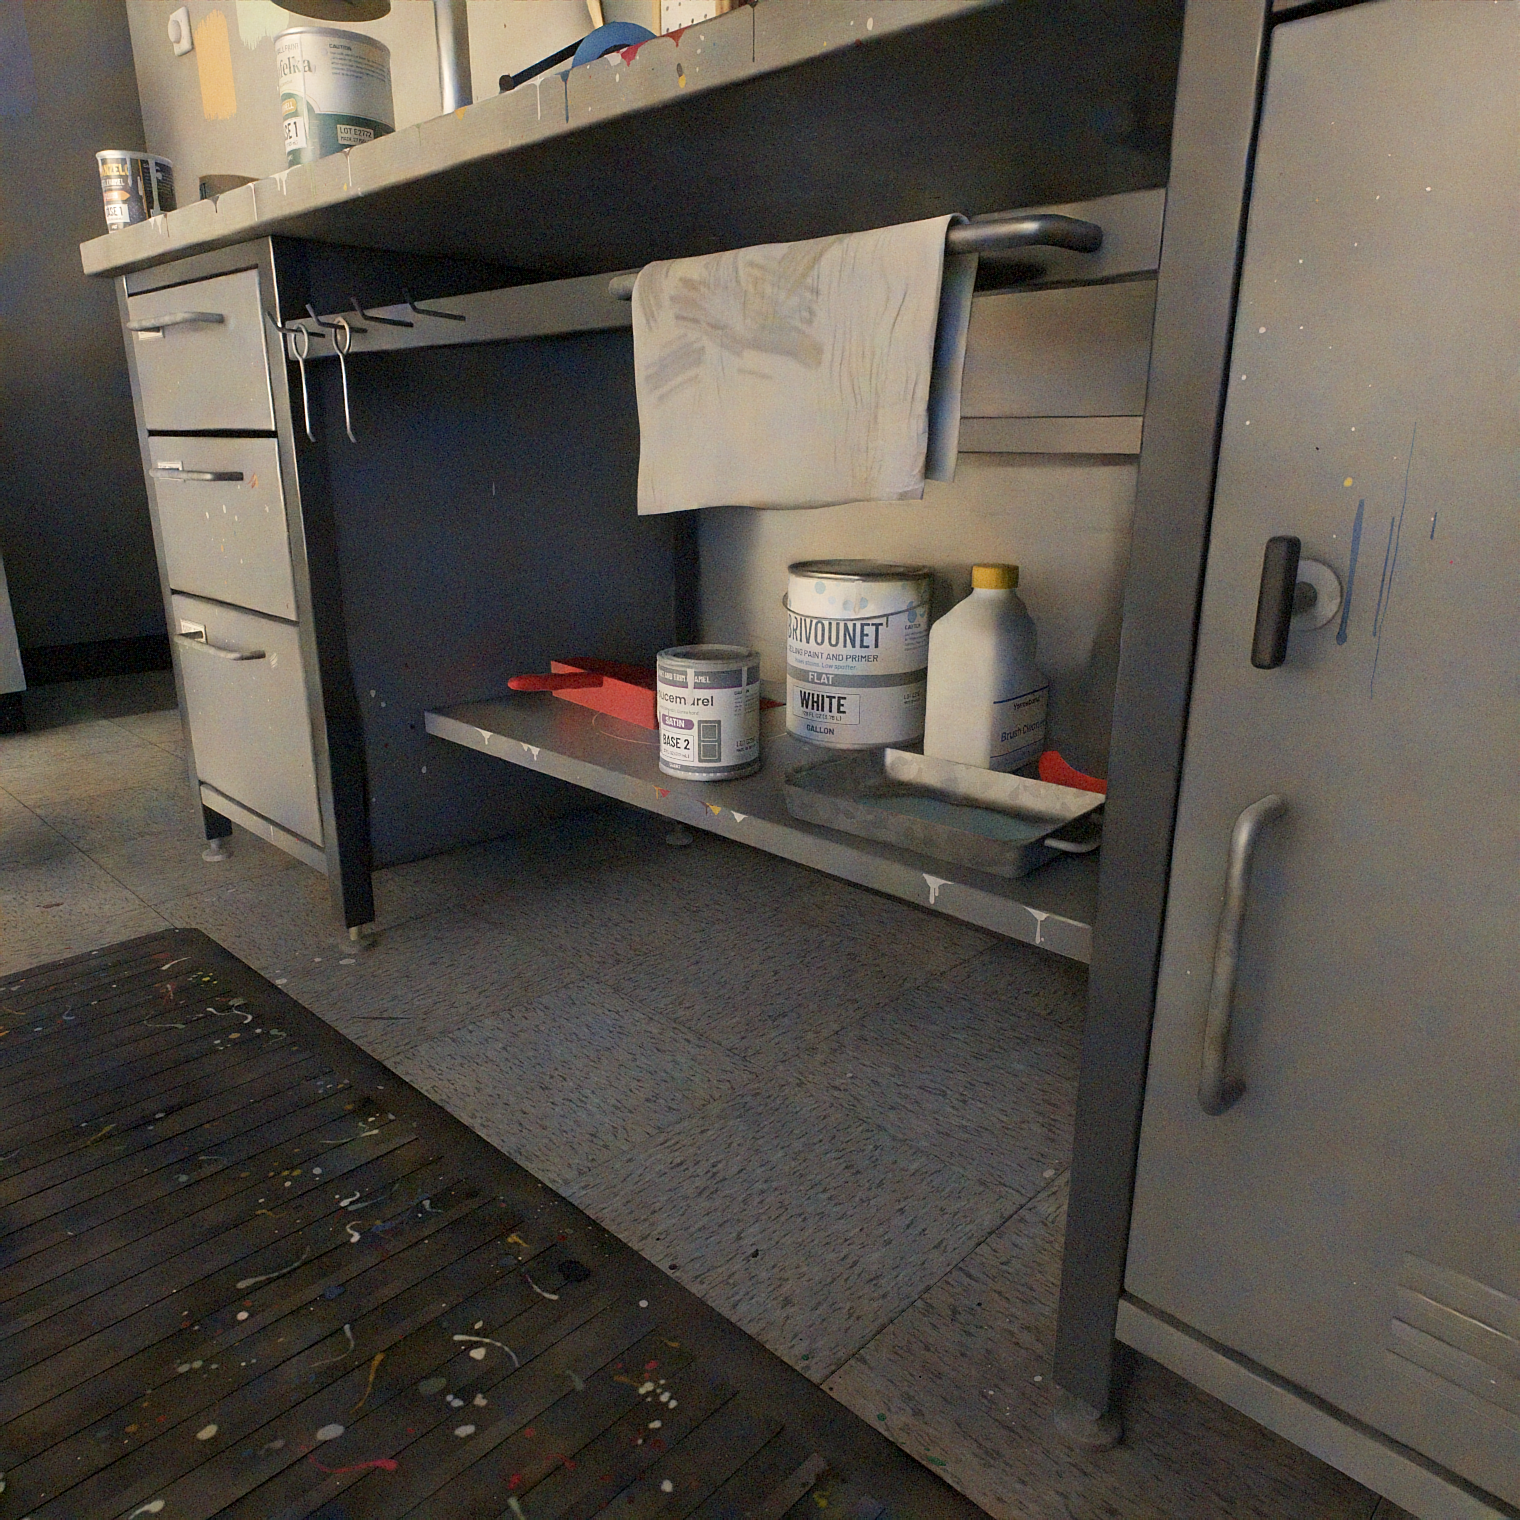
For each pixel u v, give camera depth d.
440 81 1.541
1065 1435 0.742
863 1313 0.847
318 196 1.044
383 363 1.307
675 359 0.721
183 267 1.364
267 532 1.339
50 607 2.932
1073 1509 0.695
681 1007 1.298
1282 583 0.496
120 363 2.936
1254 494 0.538
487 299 0.951
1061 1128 1.074
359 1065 1.162
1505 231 0.452
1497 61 0.444
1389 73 0.469
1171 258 0.546
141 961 1.384
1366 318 0.491
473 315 0.969
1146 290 1.179
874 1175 1.004
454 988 1.341
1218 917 0.594
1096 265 0.577
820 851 0.978
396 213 1.073
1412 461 0.490
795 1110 1.100
